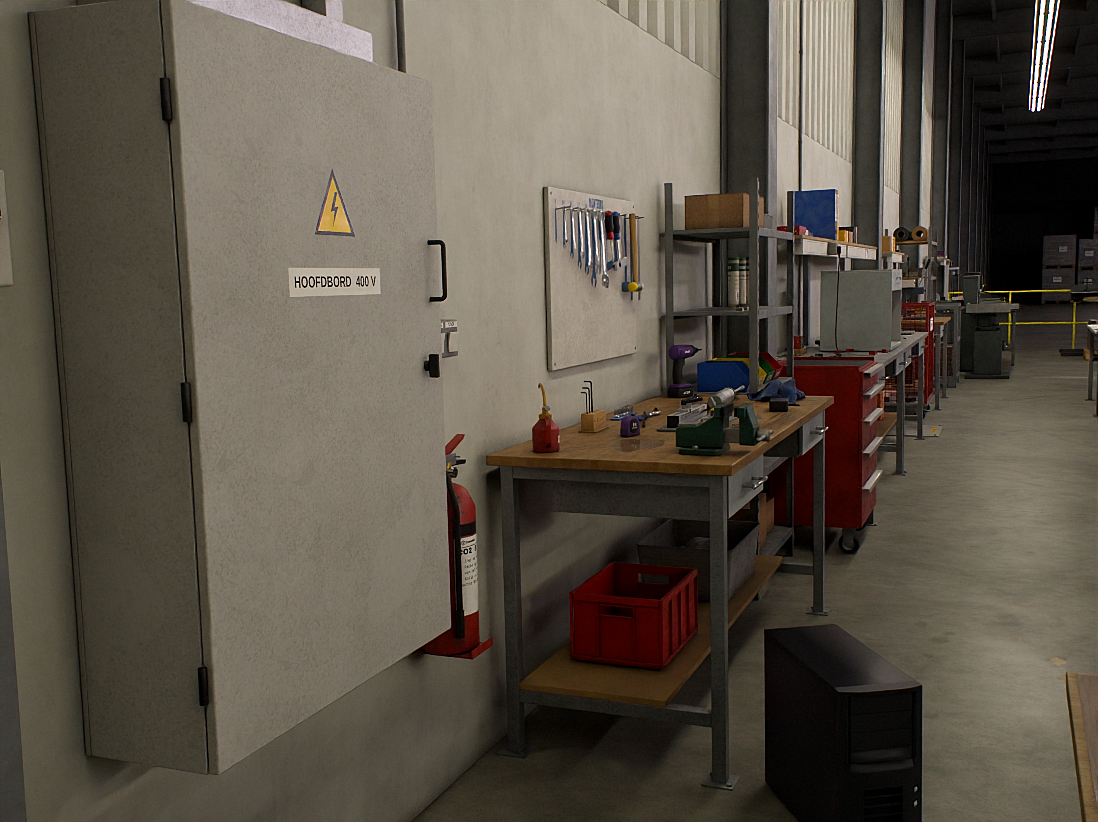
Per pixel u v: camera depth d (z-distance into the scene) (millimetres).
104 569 1835
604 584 3726
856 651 2874
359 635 2170
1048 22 12061
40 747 1814
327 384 2048
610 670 3400
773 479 5711
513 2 3413
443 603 2489
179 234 1700
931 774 3157
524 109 3506
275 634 1922
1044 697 3711
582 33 3952
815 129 8475
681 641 3552
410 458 2336
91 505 1830
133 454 1784
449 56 3039
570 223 3833
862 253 8669
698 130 5407
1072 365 16479
